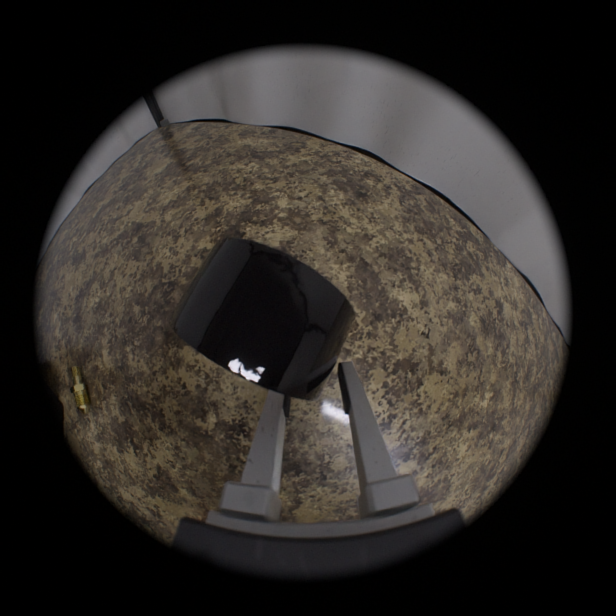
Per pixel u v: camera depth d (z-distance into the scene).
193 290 0.076
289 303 0.072
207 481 0.127
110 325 0.154
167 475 0.123
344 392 0.088
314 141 0.235
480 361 0.168
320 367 0.082
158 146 0.235
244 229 0.186
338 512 0.125
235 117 0.240
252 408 0.149
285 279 0.072
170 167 0.214
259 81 0.157
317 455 0.142
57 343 0.138
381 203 0.207
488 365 0.167
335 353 0.091
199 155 0.220
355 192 0.208
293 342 0.072
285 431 0.146
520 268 0.206
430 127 0.139
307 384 0.078
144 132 0.249
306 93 0.171
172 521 0.105
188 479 0.125
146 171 0.214
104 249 0.175
